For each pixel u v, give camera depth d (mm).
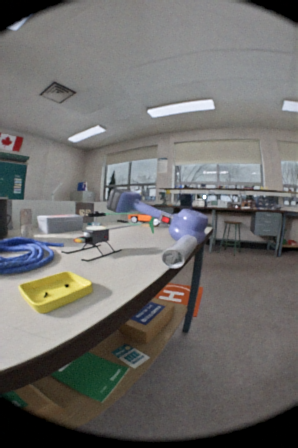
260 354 435
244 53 766
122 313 123
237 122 2608
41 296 111
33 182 3309
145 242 402
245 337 622
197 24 454
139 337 479
